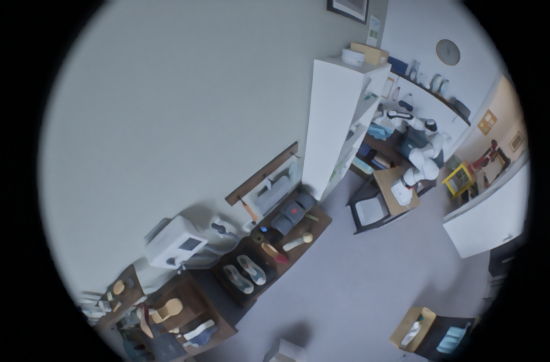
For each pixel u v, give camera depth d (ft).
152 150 0.892
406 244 4.154
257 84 1.333
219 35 0.731
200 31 0.611
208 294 2.038
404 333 1.608
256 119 1.646
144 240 1.162
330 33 1.447
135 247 1.059
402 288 3.144
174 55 0.610
